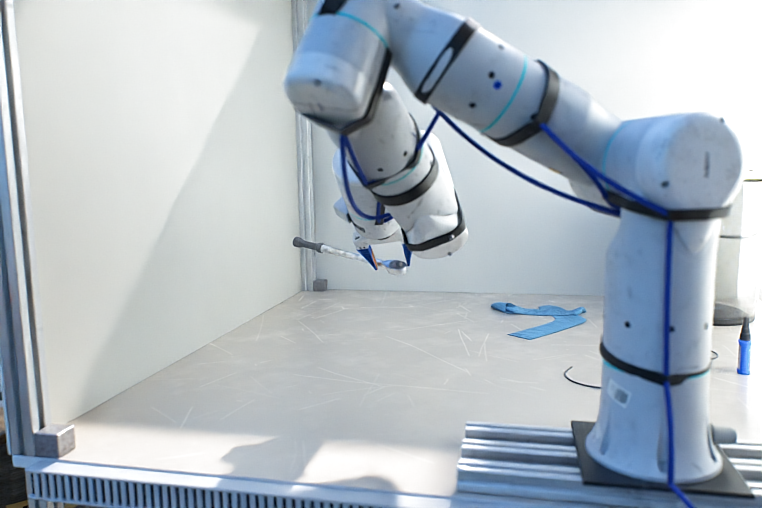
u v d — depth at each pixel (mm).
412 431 969
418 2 720
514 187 1974
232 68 1604
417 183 883
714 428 774
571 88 743
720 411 1024
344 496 785
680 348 721
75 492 861
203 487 815
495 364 1293
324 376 1238
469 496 774
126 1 1171
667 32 1822
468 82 705
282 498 794
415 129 845
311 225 2103
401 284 2096
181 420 1030
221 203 1552
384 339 1501
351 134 747
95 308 1094
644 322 729
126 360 1182
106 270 1122
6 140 851
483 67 702
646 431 741
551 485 759
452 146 1999
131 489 841
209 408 1081
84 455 908
